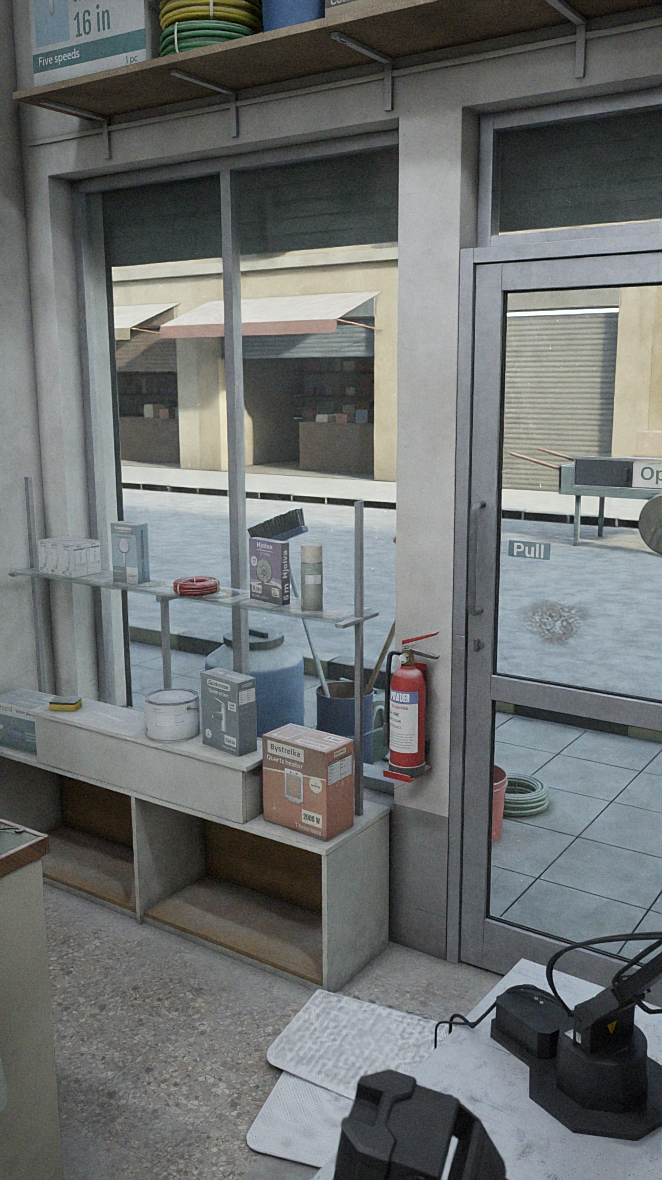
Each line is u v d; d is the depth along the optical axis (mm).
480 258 2664
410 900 3151
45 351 3638
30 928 2033
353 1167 802
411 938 3174
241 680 2994
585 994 1695
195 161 3252
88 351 3667
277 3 2570
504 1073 1504
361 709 2978
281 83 2904
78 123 3363
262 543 3061
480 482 2788
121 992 2963
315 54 2659
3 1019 2001
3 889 1965
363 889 3025
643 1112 1410
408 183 2738
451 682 2937
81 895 3500
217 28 2700
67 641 3845
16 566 3714
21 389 3646
